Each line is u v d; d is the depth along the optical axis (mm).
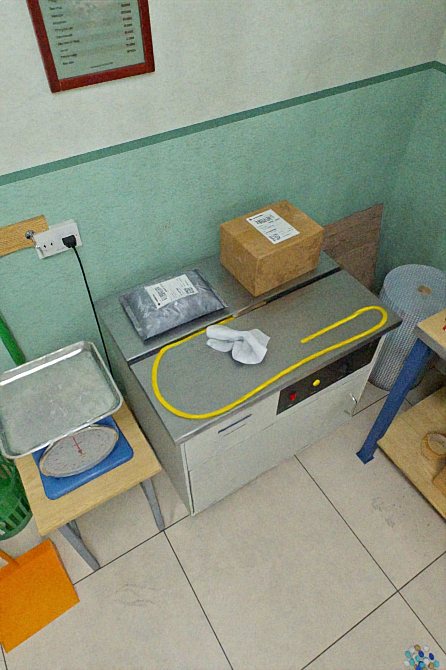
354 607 1518
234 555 1622
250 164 1454
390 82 1544
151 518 1705
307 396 1409
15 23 898
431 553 1631
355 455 1877
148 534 1667
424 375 2051
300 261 1434
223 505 1739
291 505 1740
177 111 1202
